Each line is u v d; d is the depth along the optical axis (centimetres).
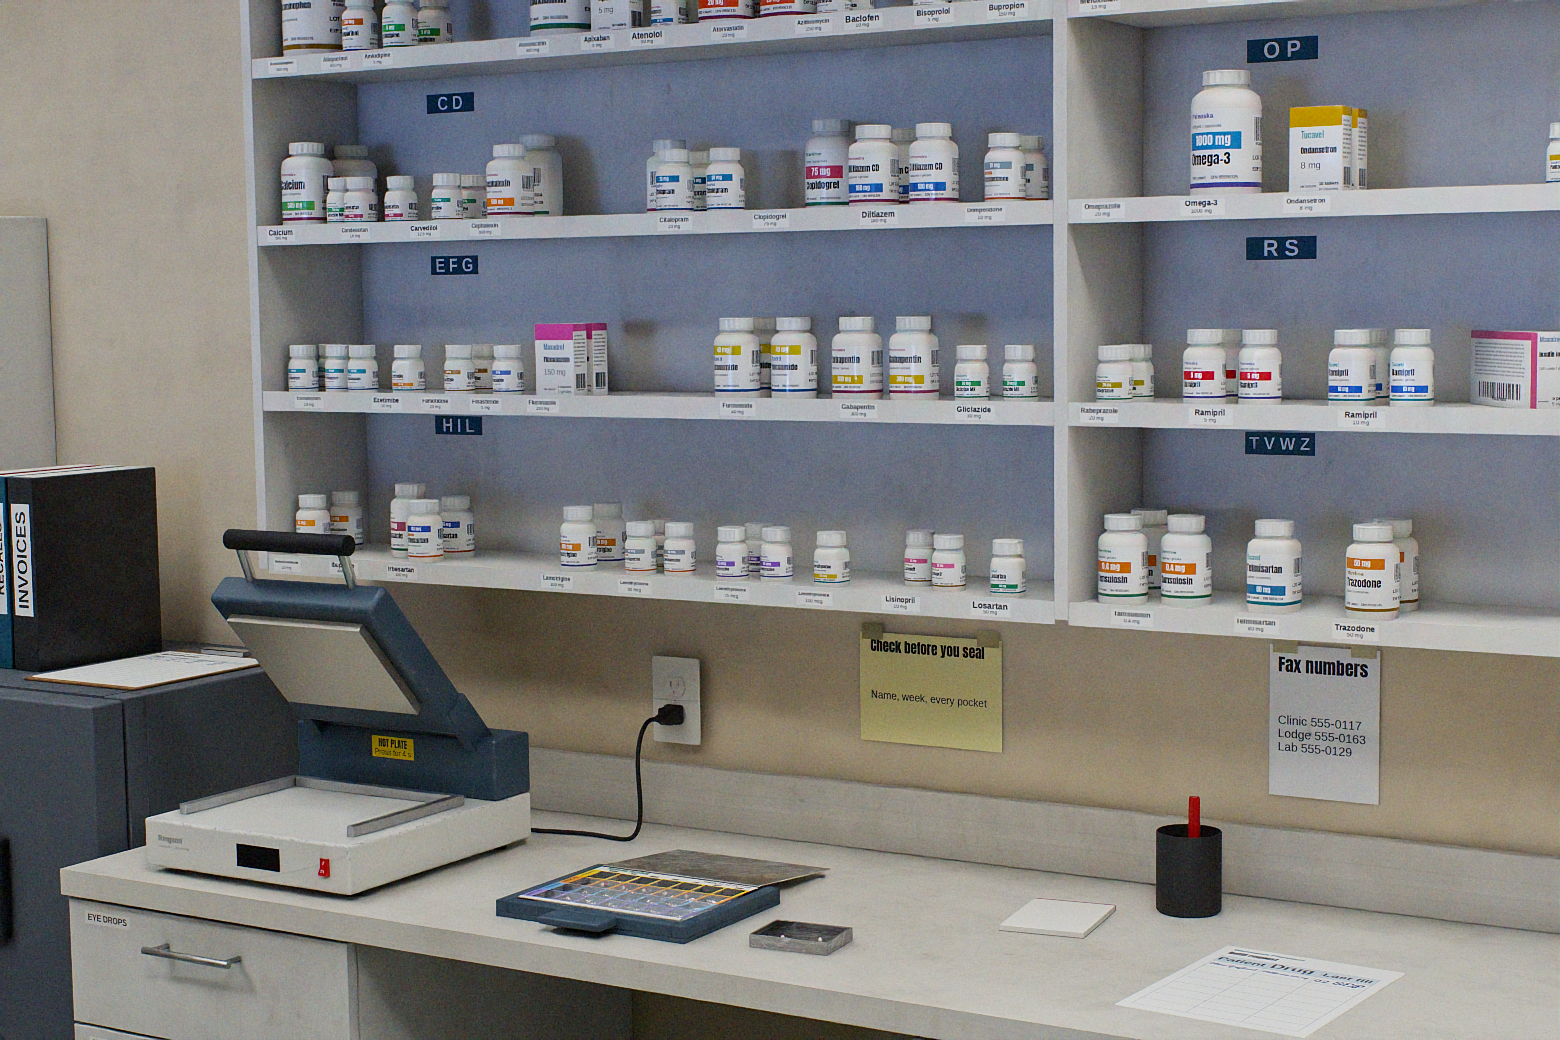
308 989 312.0
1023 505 322.2
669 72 344.8
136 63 398.2
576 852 338.0
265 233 356.6
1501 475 289.4
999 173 298.1
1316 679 303.3
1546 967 275.2
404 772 343.8
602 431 356.3
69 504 375.3
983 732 328.0
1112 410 289.9
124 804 347.5
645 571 331.8
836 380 313.4
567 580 333.7
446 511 357.4
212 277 393.7
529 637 366.8
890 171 308.0
